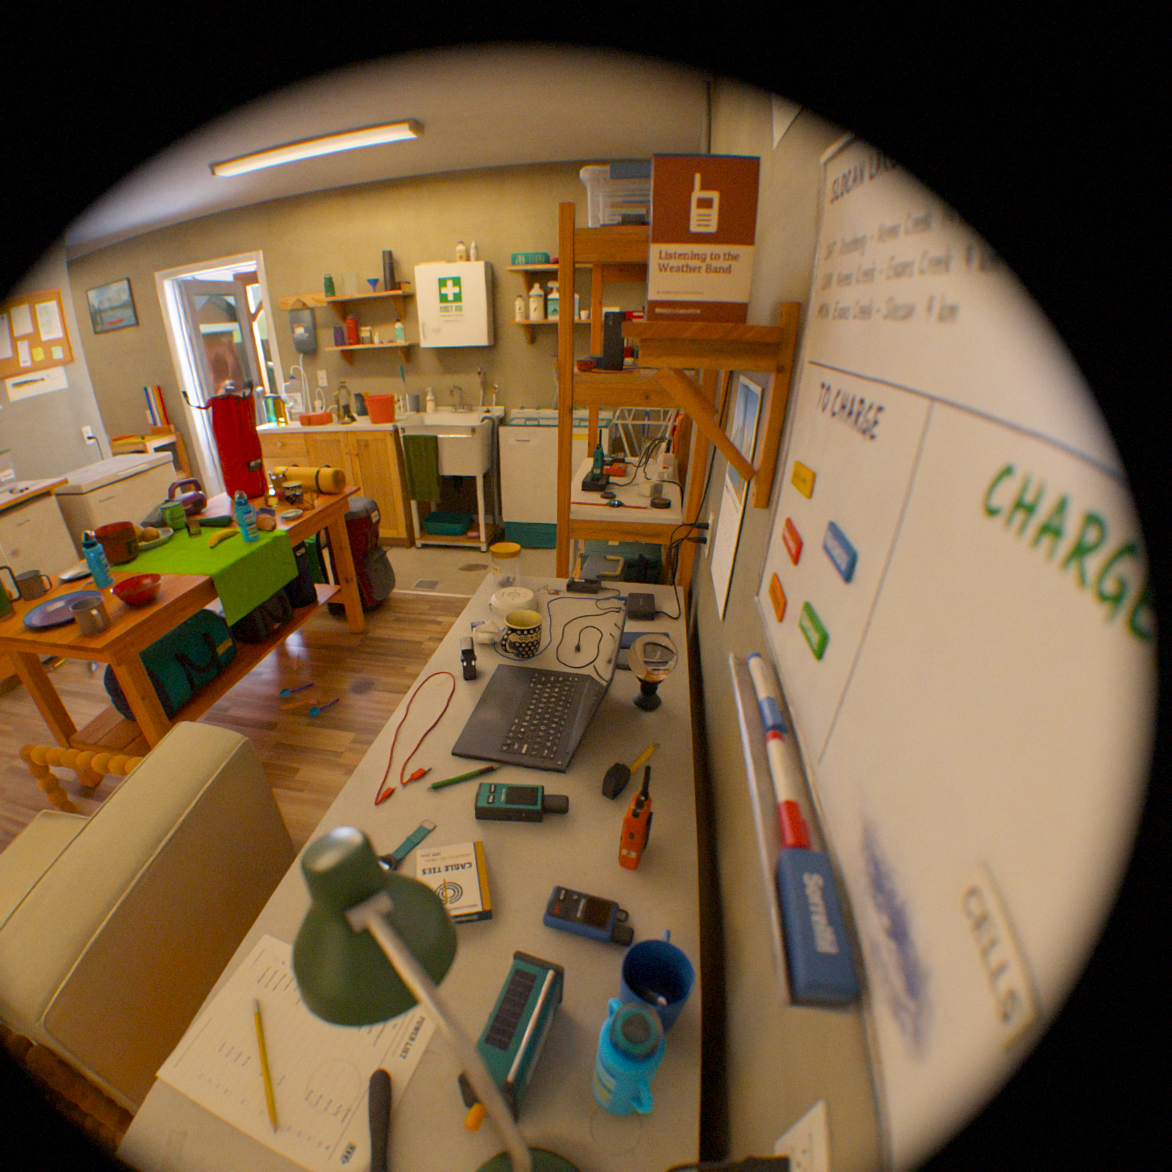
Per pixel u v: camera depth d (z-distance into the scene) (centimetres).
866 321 39.0
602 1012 64.2
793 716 51.8
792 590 57.3
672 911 75.6
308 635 299.4
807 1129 34.6
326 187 331.8
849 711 38.9
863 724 36.2
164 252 373.0
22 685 264.3
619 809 91.8
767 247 84.9
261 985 67.0
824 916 32.9
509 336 366.1
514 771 100.0
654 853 84.1
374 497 389.6
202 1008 64.2
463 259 337.4
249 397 240.5
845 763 38.6
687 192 58.2
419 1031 62.6
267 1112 54.3
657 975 65.8
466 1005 65.4
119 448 429.1
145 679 163.9
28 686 175.1
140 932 76.8
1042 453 19.2
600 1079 51.7
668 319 66.6
